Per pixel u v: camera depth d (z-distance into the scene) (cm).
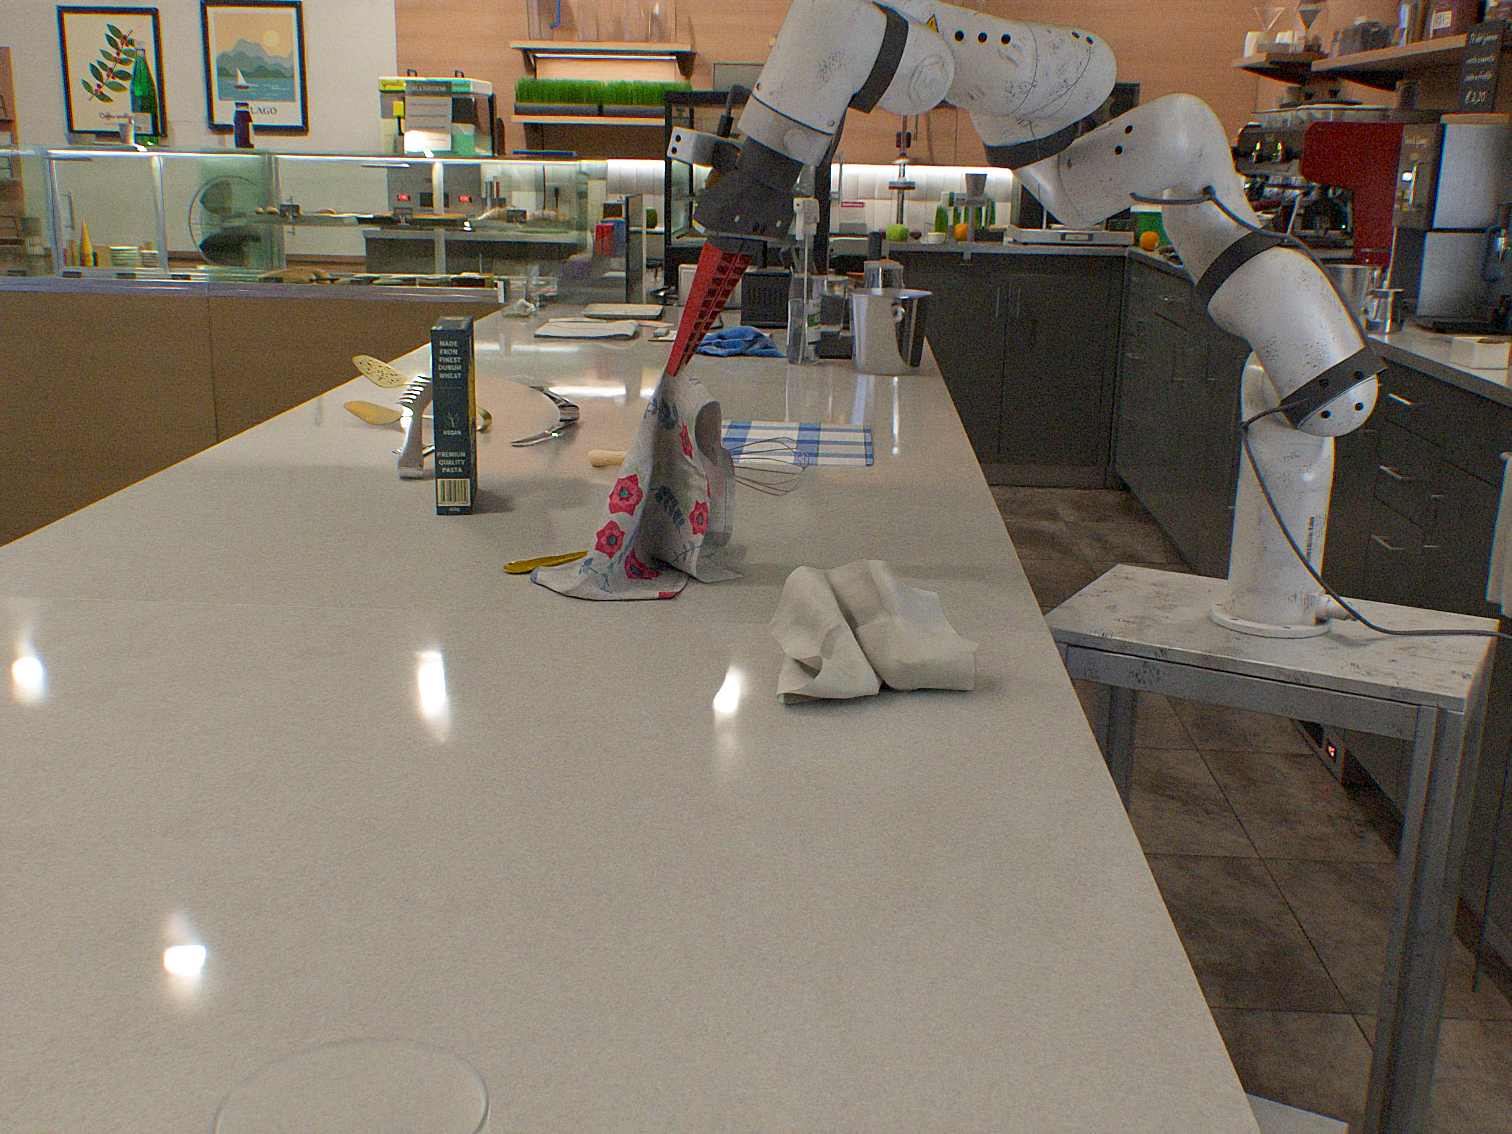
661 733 105.1
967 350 656.6
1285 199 480.6
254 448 197.1
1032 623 131.2
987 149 157.1
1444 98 467.4
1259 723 399.8
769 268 374.9
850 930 79.3
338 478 180.9
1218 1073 67.6
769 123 127.9
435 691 112.2
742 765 100.0
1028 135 154.1
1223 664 162.1
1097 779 99.0
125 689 111.2
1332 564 370.8
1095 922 80.6
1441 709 153.2
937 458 200.0
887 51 127.2
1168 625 171.9
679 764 99.9
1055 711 110.8
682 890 83.1
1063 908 82.0
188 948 76.2
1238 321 155.6
